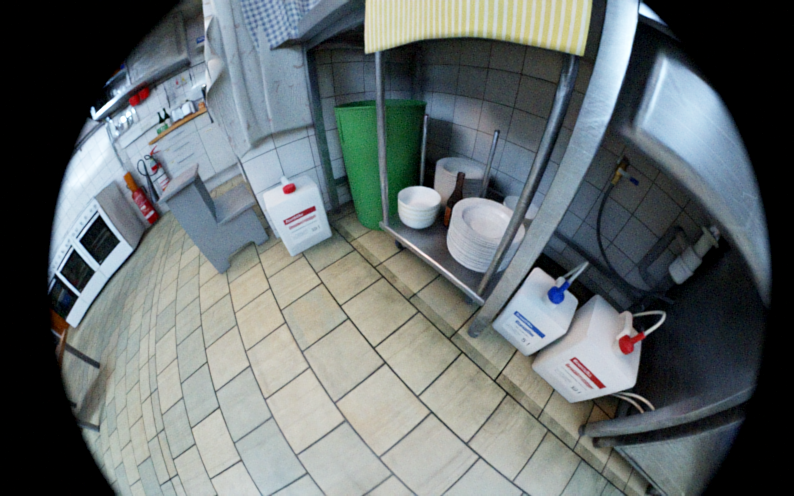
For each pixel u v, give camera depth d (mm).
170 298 655
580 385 424
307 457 400
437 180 729
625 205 473
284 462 377
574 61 108
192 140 954
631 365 299
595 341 349
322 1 160
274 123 509
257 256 843
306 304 701
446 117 863
